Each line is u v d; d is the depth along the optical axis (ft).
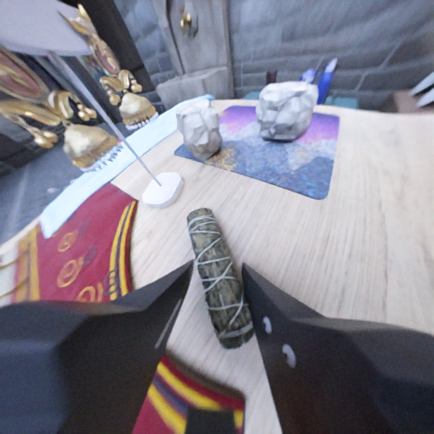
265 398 0.190
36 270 0.444
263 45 2.498
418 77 1.801
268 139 0.595
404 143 0.435
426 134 0.438
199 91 3.019
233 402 0.185
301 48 2.219
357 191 0.369
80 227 0.522
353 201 0.355
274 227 0.366
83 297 0.344
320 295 0.258
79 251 0.448
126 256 0.388
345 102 2.296
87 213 0.561
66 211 0.606
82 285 0.366
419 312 0.203
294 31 2.083
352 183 0.388
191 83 2.931
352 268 0.269
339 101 2.357
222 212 0.429
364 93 2.214
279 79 2.918
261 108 0.472
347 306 0.235
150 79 5.265
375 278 0.246
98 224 0.501
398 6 1.571
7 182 11.210
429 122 0.472
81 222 0.538
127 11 3.222
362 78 2.080
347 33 1.819
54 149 14.287
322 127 0.577
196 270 0.345
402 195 0.328
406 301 0.214
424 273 0.229
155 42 3.547
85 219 0.541
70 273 0.402
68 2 4.228
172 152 0.718
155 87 5.259
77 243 0.474
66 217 0.582
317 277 0.278
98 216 0.528
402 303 0.214
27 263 0.478
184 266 0.257
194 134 0.455
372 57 1.859
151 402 0.202
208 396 0.191
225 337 0.193
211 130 0.451
